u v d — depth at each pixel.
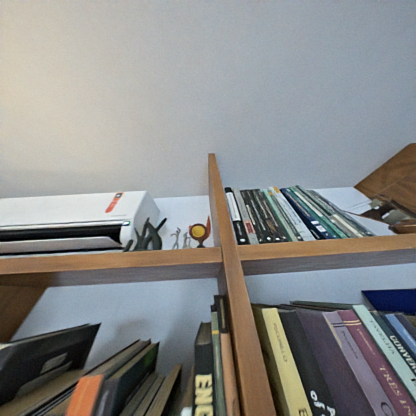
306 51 0.330
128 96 0.386
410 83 0.393
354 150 0.582
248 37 0.308
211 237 0.582
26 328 0.380
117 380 0.155
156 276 0.353
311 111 0.444
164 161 0.578
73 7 0.263
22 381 0.179
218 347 0.172
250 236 0.282
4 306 0.354
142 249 0.312
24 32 0.284
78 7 0.264
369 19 0.293
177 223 0.645
